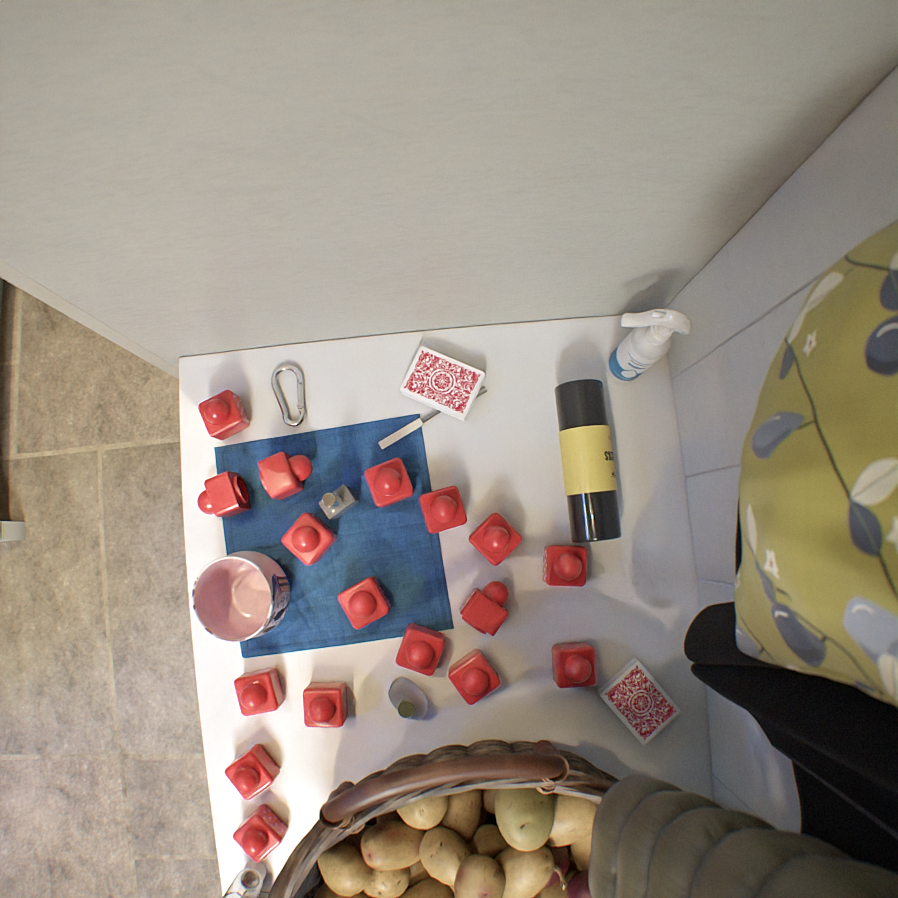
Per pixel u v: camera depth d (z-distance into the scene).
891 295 0.240
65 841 1.127
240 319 0.670
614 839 0.370
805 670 0.295
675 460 0.756
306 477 0.723
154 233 0.457
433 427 0.761
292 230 0.486
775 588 0.292
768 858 0.248
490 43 0.300
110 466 1.238
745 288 0.550
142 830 1.133
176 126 0.335
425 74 0.321
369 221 0.486
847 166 0.379
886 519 0.219
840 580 0.237
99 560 1.211
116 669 1.180
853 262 0.284
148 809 1.140
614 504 0.696
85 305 0.571
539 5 0.275
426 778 0.450
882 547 0.218
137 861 1.124
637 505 0.749
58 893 1.112
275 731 0.709
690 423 0.720
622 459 0.756
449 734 0.710
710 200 0.489
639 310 0.772
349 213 0.470
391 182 0.431
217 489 0.700
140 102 0.310
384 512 0.745
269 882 0.682
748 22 0.289
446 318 0.743
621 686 0.703
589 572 0.737
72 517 1.223
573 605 0.732
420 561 0.738
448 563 0.739
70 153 0.341
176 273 0.534
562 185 0.455
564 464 0.717
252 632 0.700
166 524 1.223
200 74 0.297
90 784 1.145
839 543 0.241
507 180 0.443
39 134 0.319
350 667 0.721
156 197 0.407
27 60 0.266
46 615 1.193
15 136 0.317
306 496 0.748
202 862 1.126
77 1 0.239
